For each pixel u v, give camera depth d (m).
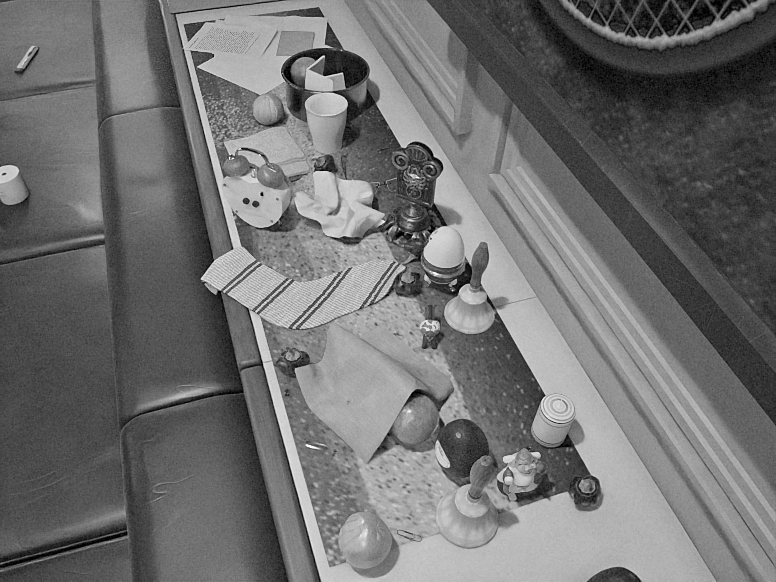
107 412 1.429
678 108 0.615
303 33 1.736
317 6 1.861
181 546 0.876
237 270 1.141
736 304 0.587
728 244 0.592
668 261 0.653
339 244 1.205
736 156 0.560
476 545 0.835
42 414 1.413
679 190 0.639
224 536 0.886
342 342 0.983
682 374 0.805
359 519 0.796
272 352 1.037
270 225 1.203
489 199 1.241
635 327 0.873
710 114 0.578
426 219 1.203
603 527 0.862
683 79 0.600
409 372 0.948
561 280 0.989
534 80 0.838
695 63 0.582
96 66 1.743
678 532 0.859
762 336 0.563
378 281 1.140
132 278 1.200
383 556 0.788
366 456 0.911
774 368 0.549
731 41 0.537
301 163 1.349
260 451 0.922
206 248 1.267
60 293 1.653
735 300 0.588
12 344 1.540
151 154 1.452
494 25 0.925
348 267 1.167
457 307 1.072
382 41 1.644
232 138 1.416
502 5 0.891
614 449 0.941
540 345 1.065
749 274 0.575
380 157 1.385
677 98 0.614
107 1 1.968
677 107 0.616
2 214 1.842
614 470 0.919
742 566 0.765
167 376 1.060
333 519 0.858
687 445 0.799
